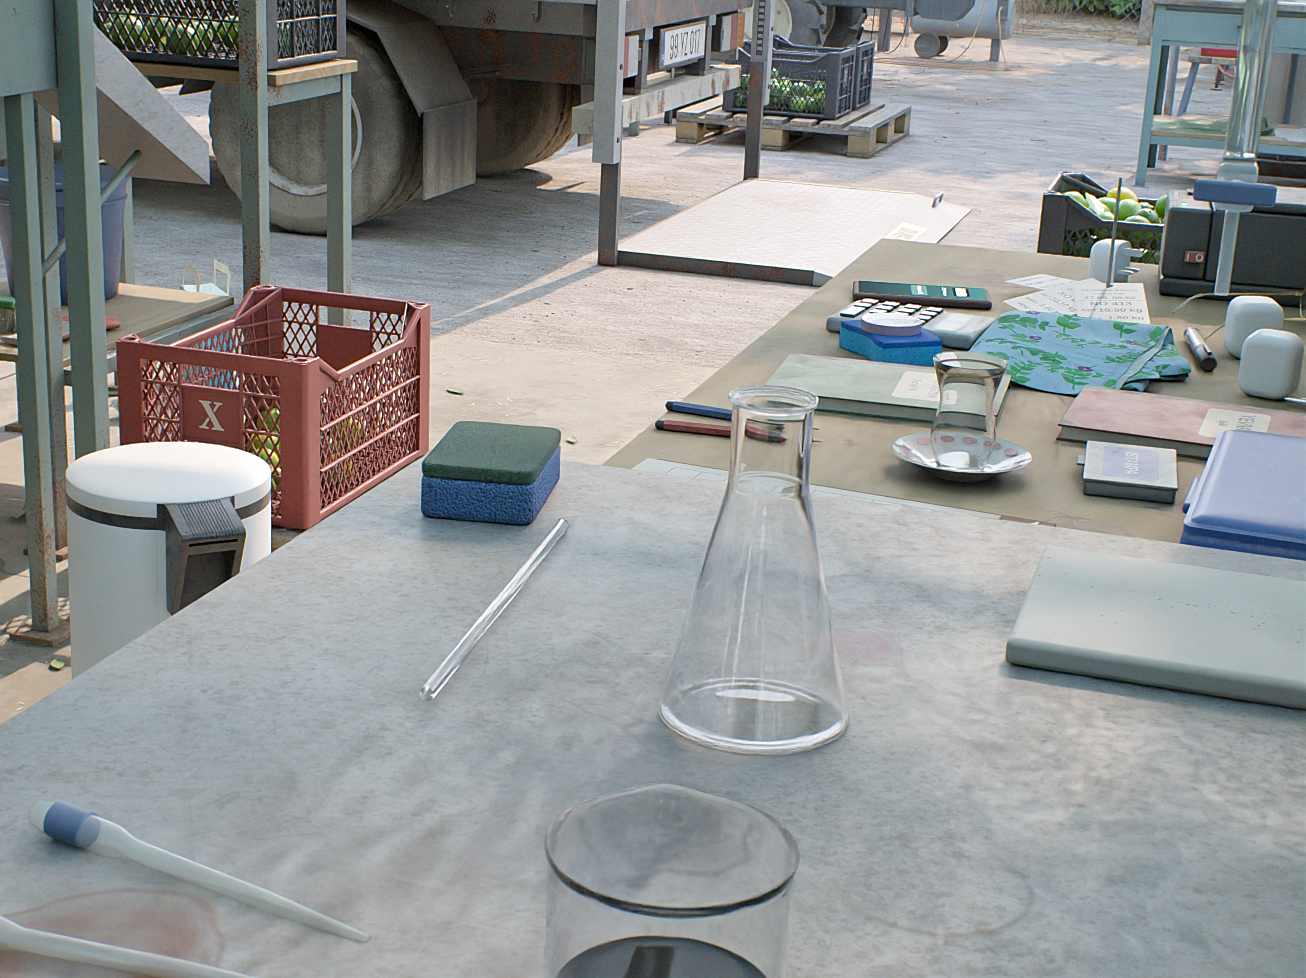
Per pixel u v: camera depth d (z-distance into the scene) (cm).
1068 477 158.5
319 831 74.6
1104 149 946.3
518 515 109.6
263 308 383.1
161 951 66.1
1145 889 73.2
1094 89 1220.1
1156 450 162.0
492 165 773.1
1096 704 89.5
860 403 173.8
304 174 643.0
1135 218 408.0
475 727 84.2
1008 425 172.9
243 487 250.4
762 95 767.0
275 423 333.4
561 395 466.2
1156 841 76.9
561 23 650.5
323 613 96.0
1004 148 933.1
